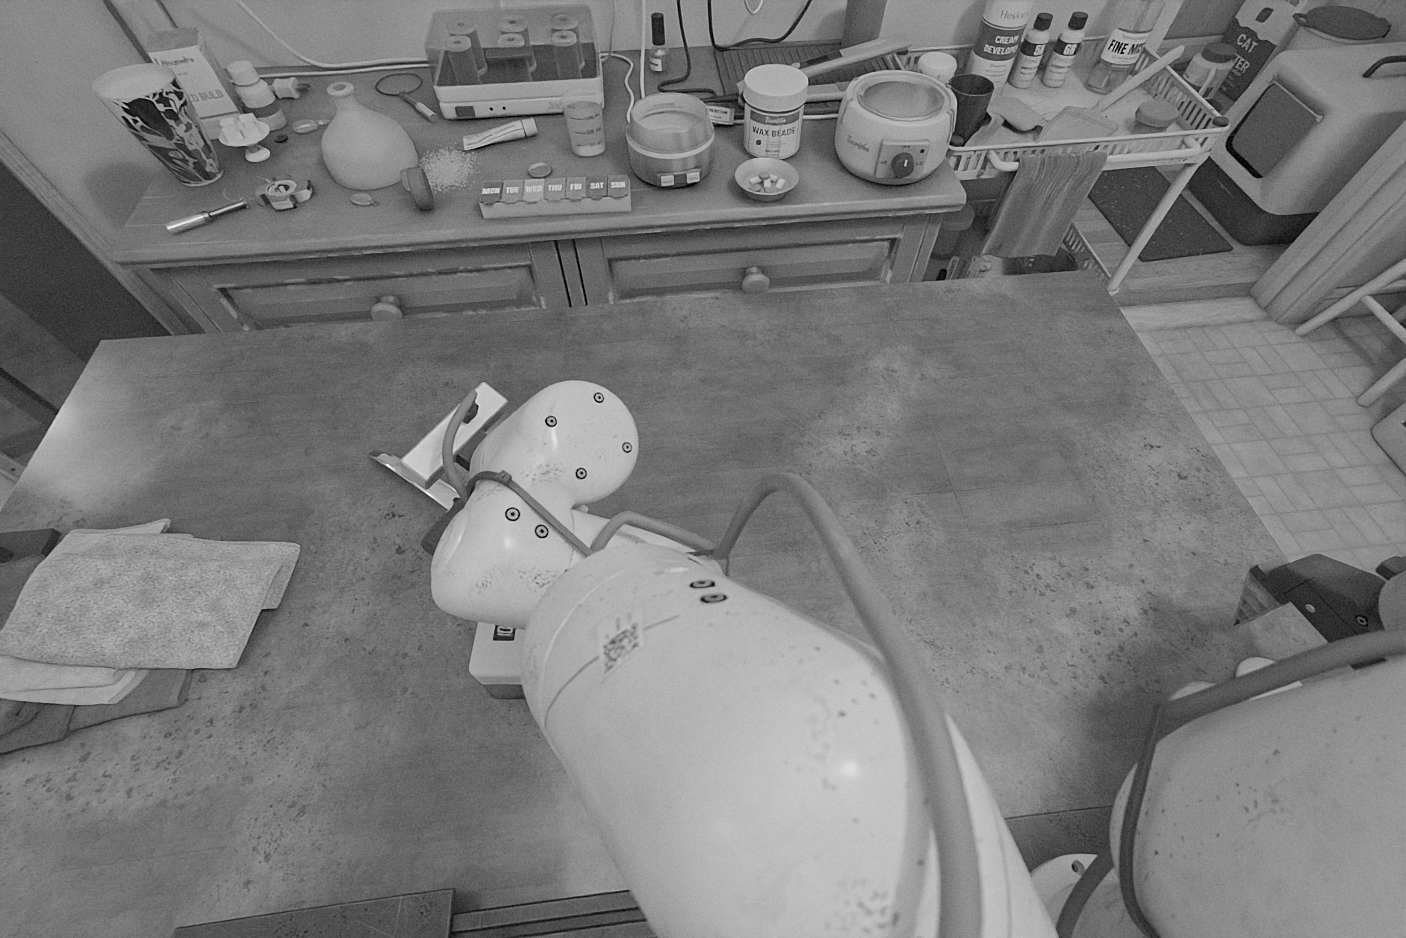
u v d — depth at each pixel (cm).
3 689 52.1
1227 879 18.9
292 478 68.3
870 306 82.8
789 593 61.1
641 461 69.5
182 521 65.4
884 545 63.9
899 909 12.0
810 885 11.7
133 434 71.5
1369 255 167.1
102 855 49.5
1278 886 17.1
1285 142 188.3
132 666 54.9
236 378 76.0
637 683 16.4
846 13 100.2
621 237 86.0
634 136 81.6
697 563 24.7
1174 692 25.6
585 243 86.1
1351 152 179.7
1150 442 70.9
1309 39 211.7
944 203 85.1
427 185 81.3
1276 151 191.1
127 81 79.6
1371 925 14.6
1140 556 63.2
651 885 13.5
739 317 81.6
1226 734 22.3
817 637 15.8
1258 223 198.8
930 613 60.0
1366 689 18.0
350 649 58.1
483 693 56.0
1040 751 53.3
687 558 25.5
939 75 105.5
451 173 87.2
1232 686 22.6
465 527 35.0
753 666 14.7
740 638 16.0
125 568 56.3
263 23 94.9
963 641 58.5
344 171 83.2
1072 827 47.1
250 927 44.0
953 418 72.7
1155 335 184.2
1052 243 104.3
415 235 80.4
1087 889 31.2
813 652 14.8
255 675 56.9
